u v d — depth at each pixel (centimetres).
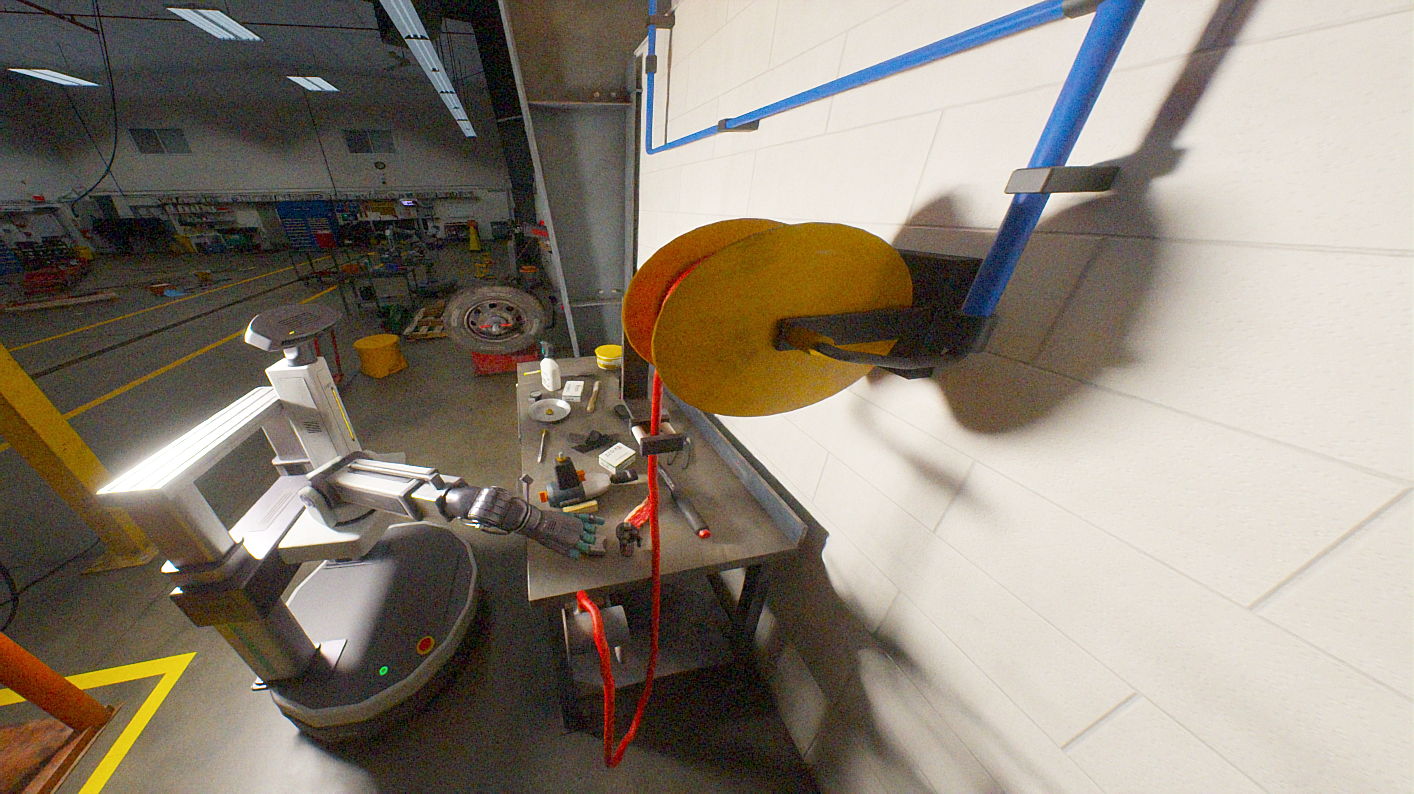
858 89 60.9
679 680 115.0
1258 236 29.7
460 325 265.4
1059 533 43.4
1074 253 39.6
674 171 130.6
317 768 98.8
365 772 97.9
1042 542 45.0
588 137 161.8
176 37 936.8
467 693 113.2
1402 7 24.1
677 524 89.1
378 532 99.5
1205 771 35.4
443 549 139.3
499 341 277.8
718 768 97.1
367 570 131.9
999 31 37.4
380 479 86.2
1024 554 46.9
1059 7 33.2
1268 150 28.9
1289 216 28.4
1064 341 41.1
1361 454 26.9
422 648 107.7
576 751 100.7
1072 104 33.1
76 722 102.8
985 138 45.7
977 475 50.9
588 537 73.8
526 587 144.0
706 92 104.7
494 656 122.3
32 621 136.2
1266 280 29.6
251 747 103.0
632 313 58.6
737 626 102.1
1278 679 31.2
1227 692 33.7
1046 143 34.9
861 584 72.6
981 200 46.8
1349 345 26.9
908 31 52.6
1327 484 28.2
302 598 123.0
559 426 129.1
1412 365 25.1
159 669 121.0
